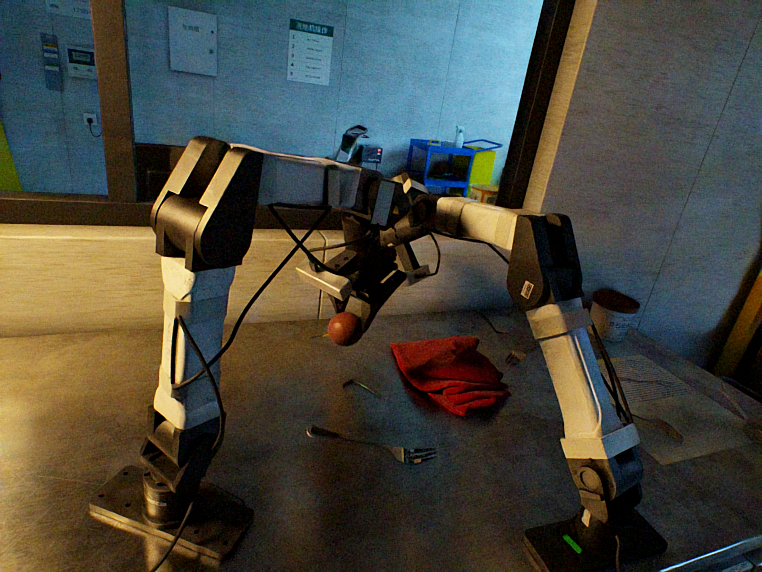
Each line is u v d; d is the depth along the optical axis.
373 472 0.730
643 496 0.764
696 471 0.838
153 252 0.968
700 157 1.436
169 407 0.551
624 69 1.209
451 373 0.926
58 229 0.928
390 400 0.901
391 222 0.754
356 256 0.742
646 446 0.881
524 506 0.710
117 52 0.873
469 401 0.905
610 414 0.631
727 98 1.382
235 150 0.481
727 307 1.815
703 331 1.822
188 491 0.586
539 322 0.660
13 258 0.883
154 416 0.569
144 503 0.605
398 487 0.710
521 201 1.345
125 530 0.590
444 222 0.796
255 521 0.625
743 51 1.329
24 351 0.889
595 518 0.625
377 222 0.695
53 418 0.745
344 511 0.658
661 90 1.280
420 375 0.935
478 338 1.182
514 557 0.629
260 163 0.489
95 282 0.951
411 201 0.871
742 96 1.398
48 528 0.581
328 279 0.697
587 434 0.620
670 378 1.129
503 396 0.934
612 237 1.438
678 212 1.500
